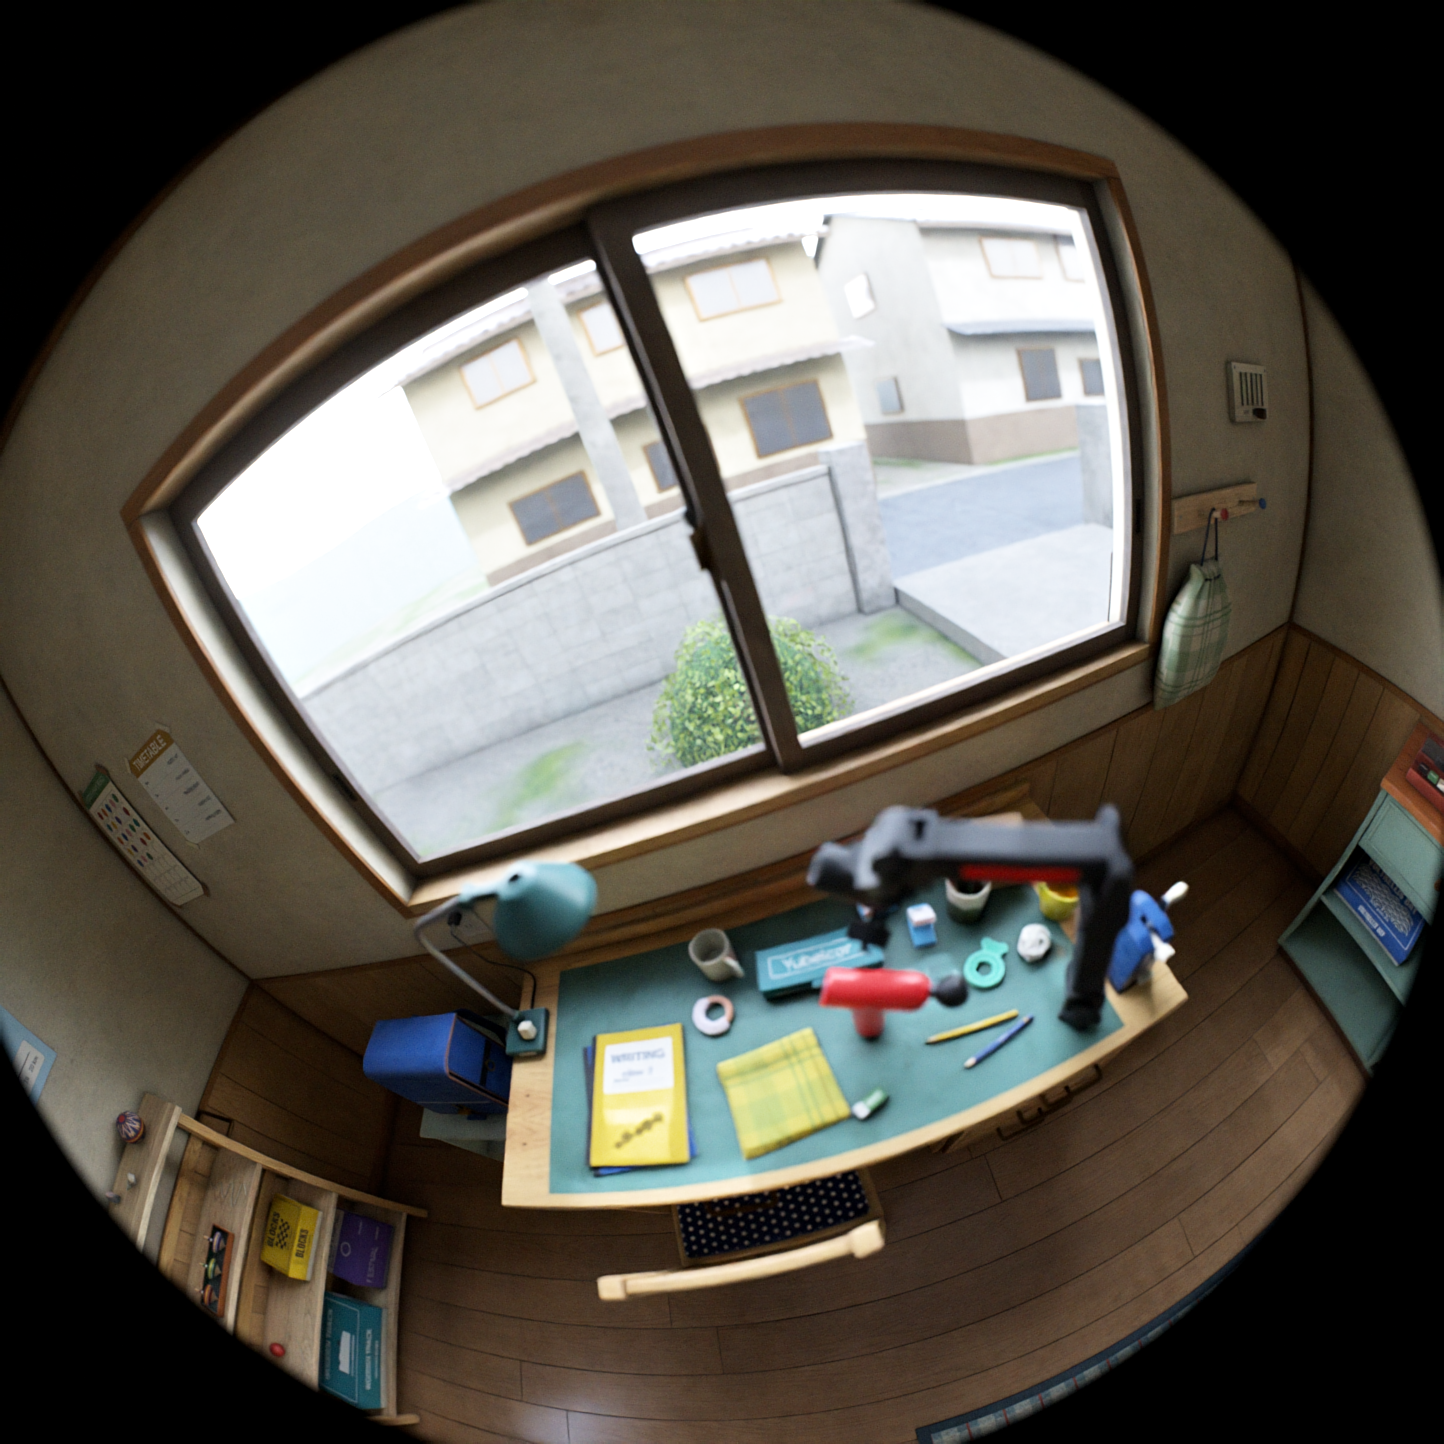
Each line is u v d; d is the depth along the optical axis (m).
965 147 0.303
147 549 0.457
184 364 0.338
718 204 0.401
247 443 0.485
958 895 0.737
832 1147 0.554
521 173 0.327
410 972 1.079
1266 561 0.694
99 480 0.367
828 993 0.609
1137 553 0.709
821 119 0.303
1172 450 0.561
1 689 0.435
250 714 0.661
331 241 0.319
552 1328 0.690
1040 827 0.413
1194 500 0.595
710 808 0.886
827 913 0.917
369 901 0.925
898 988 0.572
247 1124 0.808
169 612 0.522
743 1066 0.701
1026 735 0.873
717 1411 0.433
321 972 1.074
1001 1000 0.639
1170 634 0.726
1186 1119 0.618
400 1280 0.797
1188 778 1.079
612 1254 0.896
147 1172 0.343
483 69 0.209
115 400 0.311
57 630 0.458
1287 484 0.574
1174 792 1.099
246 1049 0.964
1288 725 0.892
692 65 0.247
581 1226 0.985
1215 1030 0.744
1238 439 0.531
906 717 0.854
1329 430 0.413
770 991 0.794
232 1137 0.730
